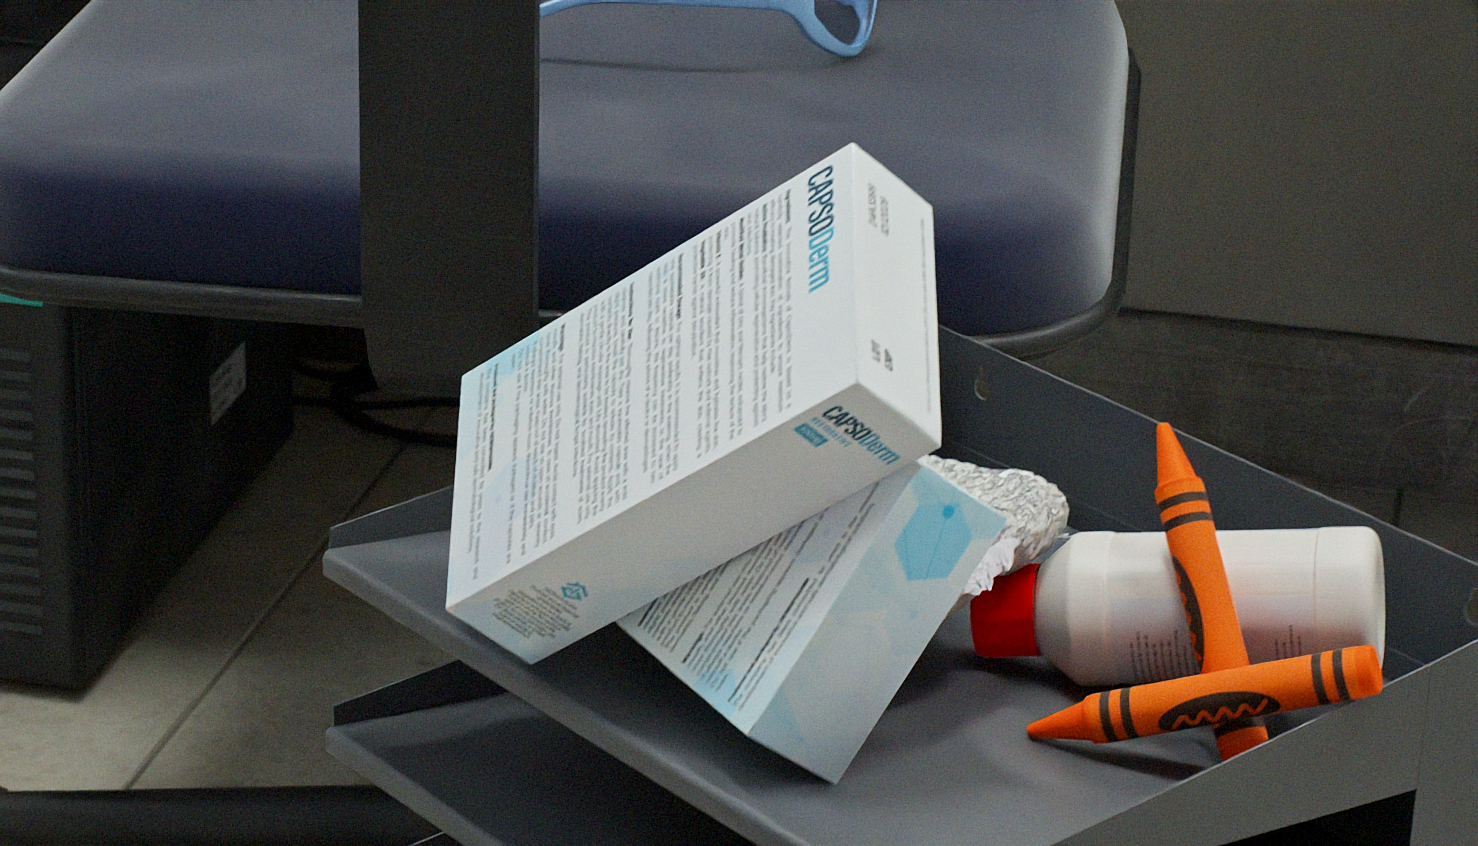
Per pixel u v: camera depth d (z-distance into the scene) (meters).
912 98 1.417
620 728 1.018
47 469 1.907
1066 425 1.209
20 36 1.845
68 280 1.351
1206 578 1.040
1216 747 1.048
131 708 1.952
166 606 2.067
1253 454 2.252
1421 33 2.147
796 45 1.472
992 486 1.085
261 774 1.886
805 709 0.984
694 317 1.022
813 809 0.979
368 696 1.152
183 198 1.345
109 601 1.978
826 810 0.980
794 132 1.377
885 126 1.385
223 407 2.132
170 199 1.346
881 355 0.970
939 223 1.310
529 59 1.232
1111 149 1.443
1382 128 2.174
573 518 1.015
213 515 2.135
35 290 1.355
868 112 1.399
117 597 1.990
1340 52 2.165
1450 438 2.212
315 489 2.219
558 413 1.046
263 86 1.421
